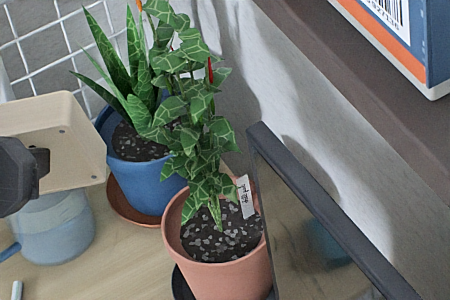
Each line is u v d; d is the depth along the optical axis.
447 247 1.068
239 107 1.441
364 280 0.844
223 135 1.072
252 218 1.229
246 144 1.485
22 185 0.891
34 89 1.342
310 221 0.890
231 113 1.482
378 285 0.825
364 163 1.157
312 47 0.490
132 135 1.327
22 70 1.535
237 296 1.226
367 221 1.223
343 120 1.155
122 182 1.322
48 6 1.496
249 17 1.262
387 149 1.090
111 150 1.316
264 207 0.979
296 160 0.903
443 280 1.111
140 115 1.257
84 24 1.540
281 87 1.272
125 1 1.550
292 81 1.233
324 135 1.221
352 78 0.468
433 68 0.435
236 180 1.189
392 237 1.179
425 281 1.153
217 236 1.220
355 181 1.201
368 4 0.453
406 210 1.115
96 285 1.311
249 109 1.408
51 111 0.953
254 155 0.937
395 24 0.440
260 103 1.361
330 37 0.483
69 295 1.307
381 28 0.452
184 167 1.161
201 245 1.216
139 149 1.312
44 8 1.494
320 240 0.890
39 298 1.309
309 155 1.291
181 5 1.463
